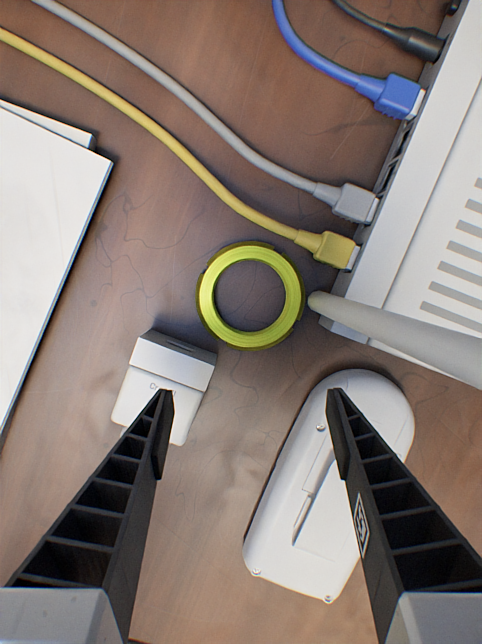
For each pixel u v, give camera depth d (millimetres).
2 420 234
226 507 258
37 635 82
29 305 226
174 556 262
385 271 205
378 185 223
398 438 230
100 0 222
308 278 240
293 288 231
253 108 228
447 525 106
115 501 124
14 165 217
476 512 258
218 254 230
